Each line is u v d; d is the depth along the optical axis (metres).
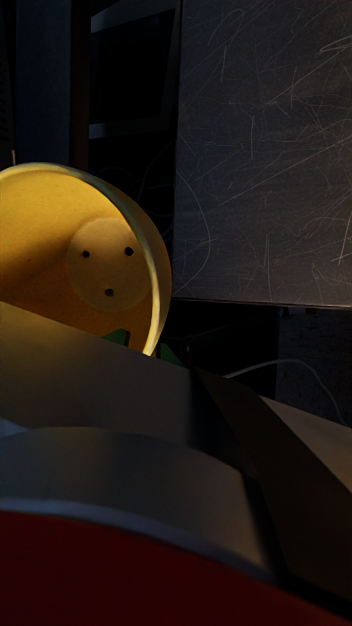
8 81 0.540
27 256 0.221
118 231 0.207
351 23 0.353
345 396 1.074
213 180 0.437
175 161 0.463
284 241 0.397
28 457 0.052
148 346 0.141
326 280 0.377
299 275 0.391
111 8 0.900
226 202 0.430
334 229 0.370
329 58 0.365
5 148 0.517
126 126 0.893
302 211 0.386
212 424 0.075
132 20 0.867
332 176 0.369
